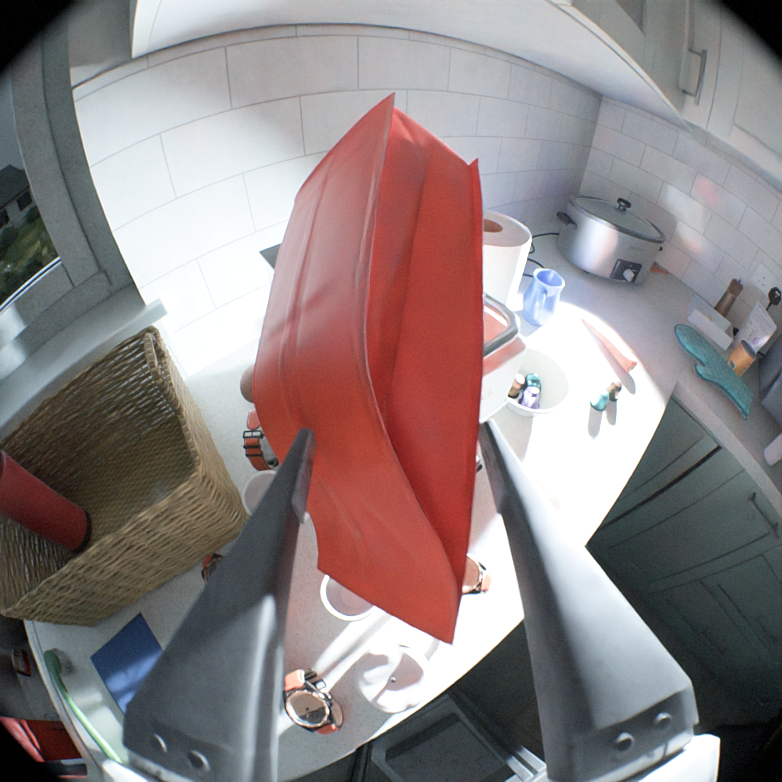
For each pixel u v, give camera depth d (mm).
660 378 549
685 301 756
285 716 237
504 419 486
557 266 778
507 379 276
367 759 525
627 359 536
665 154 627
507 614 320
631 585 1032
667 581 790
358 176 108
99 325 368
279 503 83
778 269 477
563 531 72
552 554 67
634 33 136
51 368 316
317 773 613
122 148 222
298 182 429
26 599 132
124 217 286
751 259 559
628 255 667
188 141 278
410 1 163
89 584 205
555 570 63
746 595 483
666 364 575
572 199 699
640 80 248
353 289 92
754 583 455
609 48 170
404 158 113
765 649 355
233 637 52
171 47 162
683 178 627
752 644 423
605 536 1000
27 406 281
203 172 324
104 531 337
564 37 193
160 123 234
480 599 333
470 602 331
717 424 495
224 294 477
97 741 113
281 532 76
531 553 68
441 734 603
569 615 54
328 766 640
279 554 71
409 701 211
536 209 893
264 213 430
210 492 272
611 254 680
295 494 87
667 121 542
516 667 901
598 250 691
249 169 365
